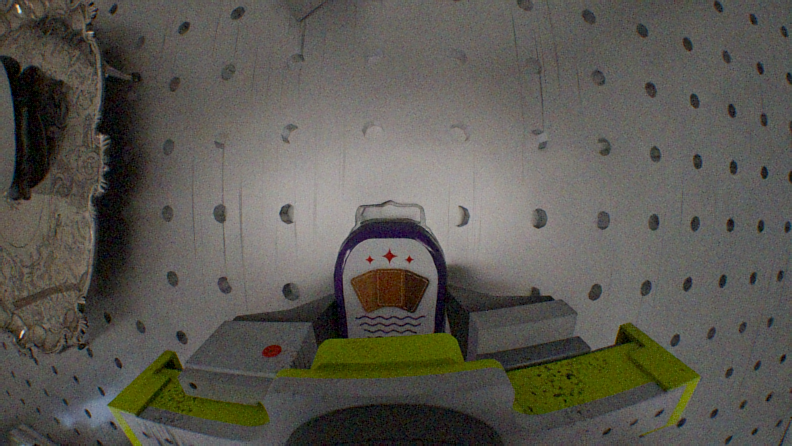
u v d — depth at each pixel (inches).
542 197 6.06
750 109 5.20
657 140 5.65
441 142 6.11
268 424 2.25
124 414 2.23
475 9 5.73
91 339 7.51
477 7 5.72
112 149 6.71
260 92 6.26
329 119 6.22
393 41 5.95
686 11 5.12
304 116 6.25
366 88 6.11
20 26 5.75
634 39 5.42
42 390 8.32
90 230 6.11
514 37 5.73
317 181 6.37
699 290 5.89
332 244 6.47
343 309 4.84
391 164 6.23
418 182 6.23
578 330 6.27
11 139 5.12
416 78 6.01
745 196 5.49
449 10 5.78
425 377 2.03
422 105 6.06
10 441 9.52
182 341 7.17
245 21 6.10
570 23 5.56
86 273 6.22
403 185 6.25
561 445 2.07
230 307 6.81
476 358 3.25
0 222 6.56
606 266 6.08
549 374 2.69
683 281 5.92
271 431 2.06
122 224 6.89
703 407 6.19
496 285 6.31
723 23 5.00
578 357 2.83
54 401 8.28
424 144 6.14
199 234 6.69
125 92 6.51
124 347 7.35
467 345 3.72
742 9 4.84
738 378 5.99
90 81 5.71
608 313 6.18
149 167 6.65
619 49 5.50
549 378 2.63
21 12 5.55
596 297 6.26
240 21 6.11
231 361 2.82
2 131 4.81
